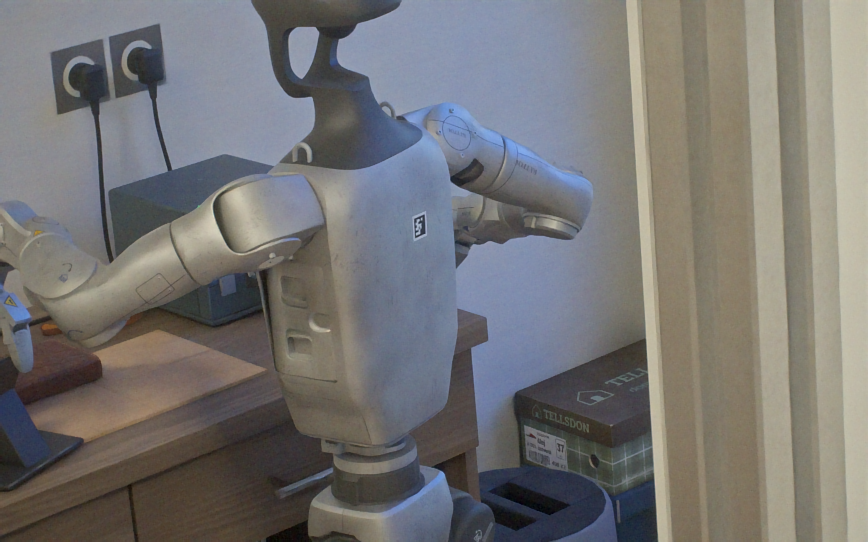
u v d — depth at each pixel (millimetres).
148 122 3178
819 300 765
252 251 2351
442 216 2519
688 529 793
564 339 3748
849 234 835
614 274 3794
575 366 3775
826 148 754
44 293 2404
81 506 2629
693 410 777
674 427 785
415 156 2477
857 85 823
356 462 2548
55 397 2798
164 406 2746
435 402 2563
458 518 2678
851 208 833
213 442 2703
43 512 2574
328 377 2461
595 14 3665
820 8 740
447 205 2528
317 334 2450
